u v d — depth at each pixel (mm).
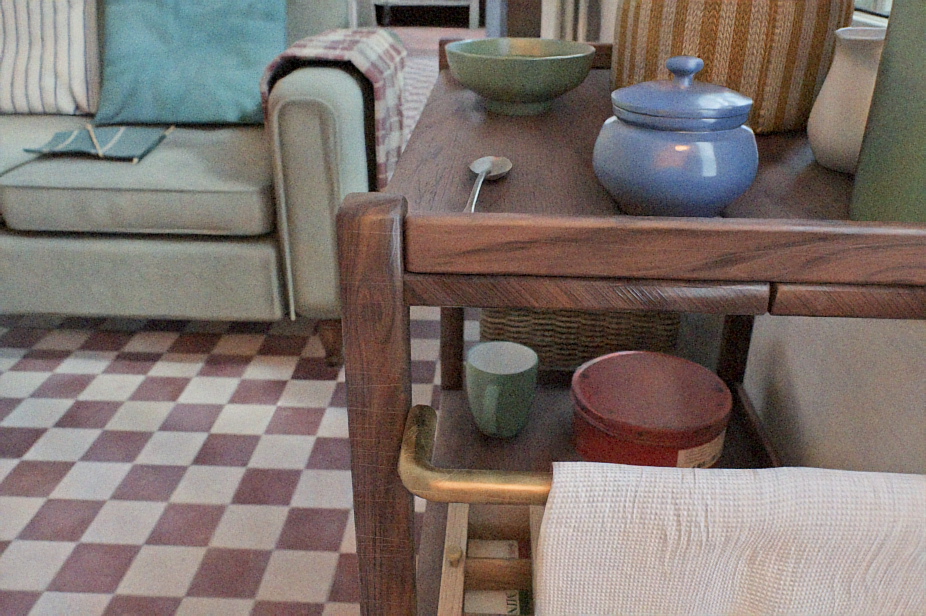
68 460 1426
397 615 486
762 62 636
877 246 378
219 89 1928
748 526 357
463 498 369
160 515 1295
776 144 641
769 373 1136
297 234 1549
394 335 406
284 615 1109
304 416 1557
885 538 357
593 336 1382
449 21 7856
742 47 638
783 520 357
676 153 437
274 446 1467
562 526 366
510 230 384
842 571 367
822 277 386
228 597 1138
